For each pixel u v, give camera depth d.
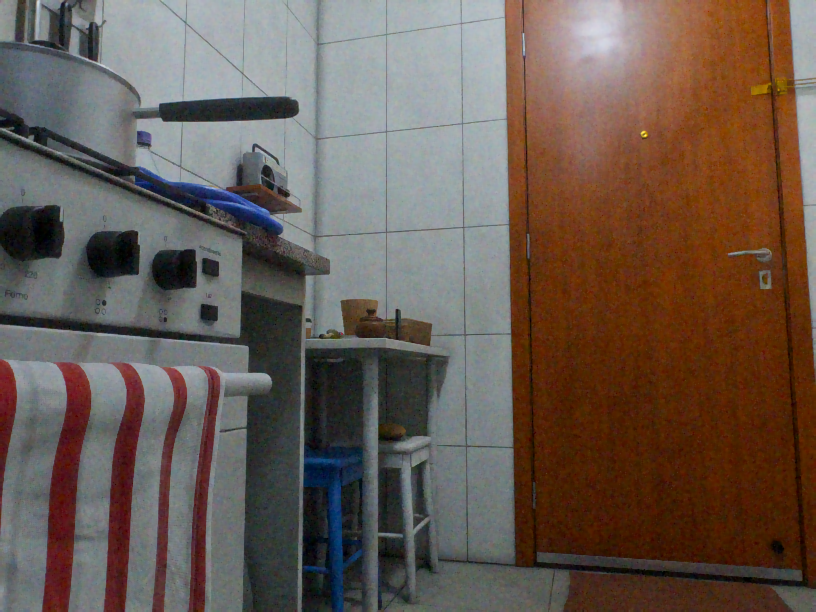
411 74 2.507
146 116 0.679
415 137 2.476
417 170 2.460
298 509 1.171
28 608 0.349
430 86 2.481
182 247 0.628
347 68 2.583
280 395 1.203
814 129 2.111
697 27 2.243
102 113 0.621
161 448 0.462
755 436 2.066
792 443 2.036
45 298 0.465
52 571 0.364
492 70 2.423
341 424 2.436
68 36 1.288
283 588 1.163
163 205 0.602
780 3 2.167
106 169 0.633
